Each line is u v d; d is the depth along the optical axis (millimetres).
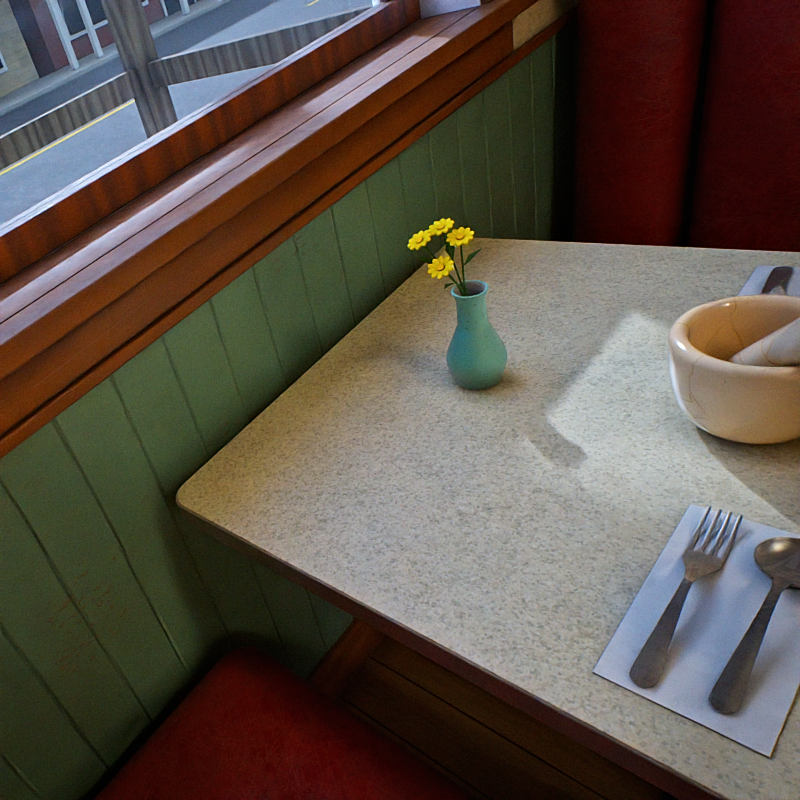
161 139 880
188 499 813
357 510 704
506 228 1307
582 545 583
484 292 723
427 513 669
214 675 946
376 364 899
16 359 646
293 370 995
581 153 1282
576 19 1274
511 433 715
